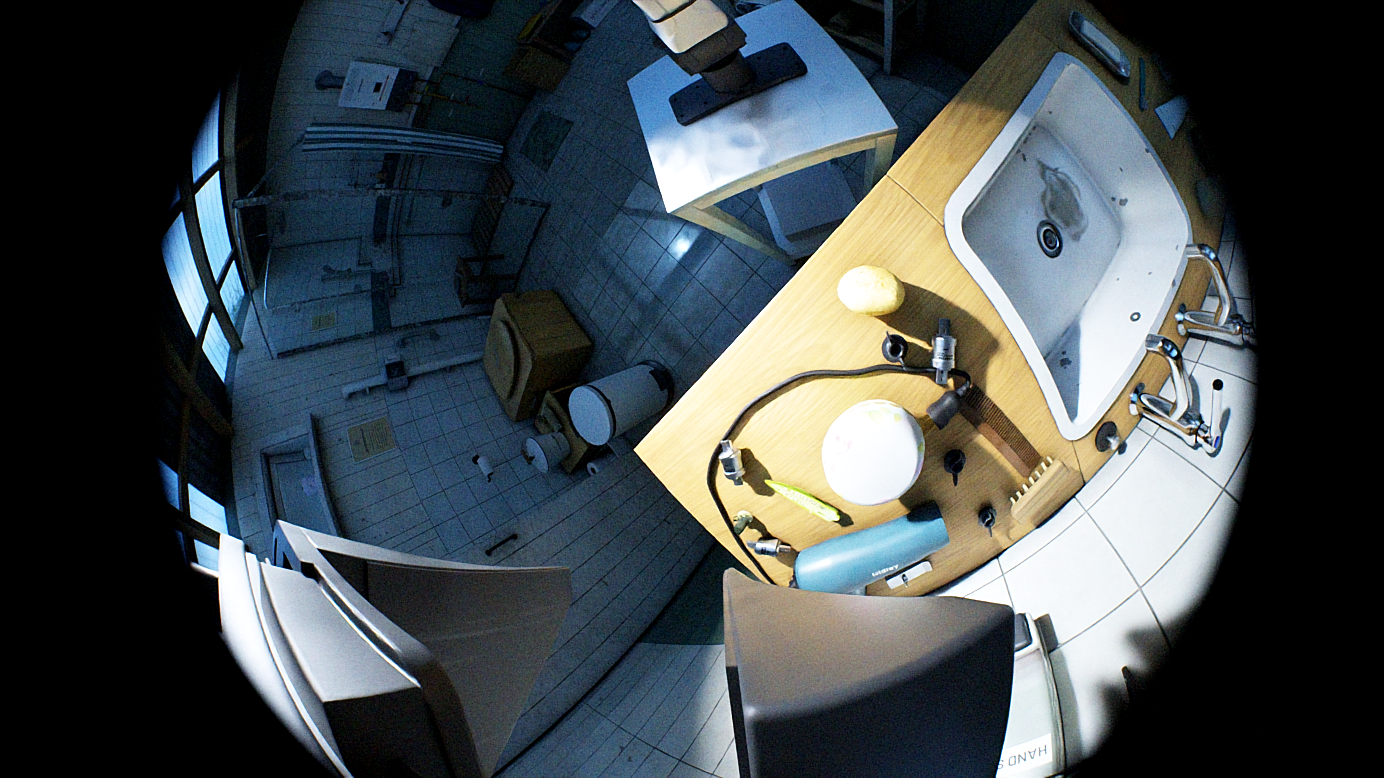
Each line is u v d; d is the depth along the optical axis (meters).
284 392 0.420
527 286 1.927
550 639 0.051
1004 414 0.215
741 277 1.210
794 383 0.334
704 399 0.393
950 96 0.572
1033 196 0.212
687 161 0.348
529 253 1.859
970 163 0.180
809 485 0.348
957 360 0.240
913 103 0.673
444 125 1.249
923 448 0.213
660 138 0.356
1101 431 0.122
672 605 0.929
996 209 0.260
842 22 0.537
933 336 0.241
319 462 0.486
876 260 0.265
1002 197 0.248
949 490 0.259
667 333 1.428
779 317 0.328
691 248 1.284
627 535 1.100
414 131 0.997
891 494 0.225
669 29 0.141
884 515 0.305
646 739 0.250
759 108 0.285
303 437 0.461
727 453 0.373
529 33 0.938
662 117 0.346
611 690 0.482
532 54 1.089
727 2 0.719
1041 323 0.254
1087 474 0.137
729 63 0.224
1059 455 0.169
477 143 1.497
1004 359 0.209
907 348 0.257
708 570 1.069
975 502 0.240
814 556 0.303
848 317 0.292
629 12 1.063
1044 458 0.183
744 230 0.568
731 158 0.321
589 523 1.036
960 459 0.228
